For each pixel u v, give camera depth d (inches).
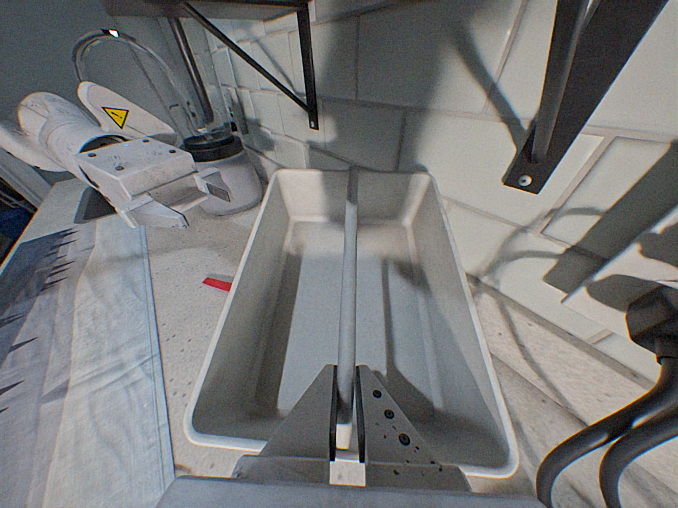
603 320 5.71
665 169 4.49
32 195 37.93
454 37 6.28
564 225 6.18
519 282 7.90
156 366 10.17
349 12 8.58
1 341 11.56
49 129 9.49
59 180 39.30
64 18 31.56
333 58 10.17
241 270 5.82
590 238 5.87
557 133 5.37
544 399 8.50
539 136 4.79
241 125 23.35
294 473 2.29
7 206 89.15
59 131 9.30
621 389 6.48
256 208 21.09
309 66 11.40
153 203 7.83
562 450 4.32
